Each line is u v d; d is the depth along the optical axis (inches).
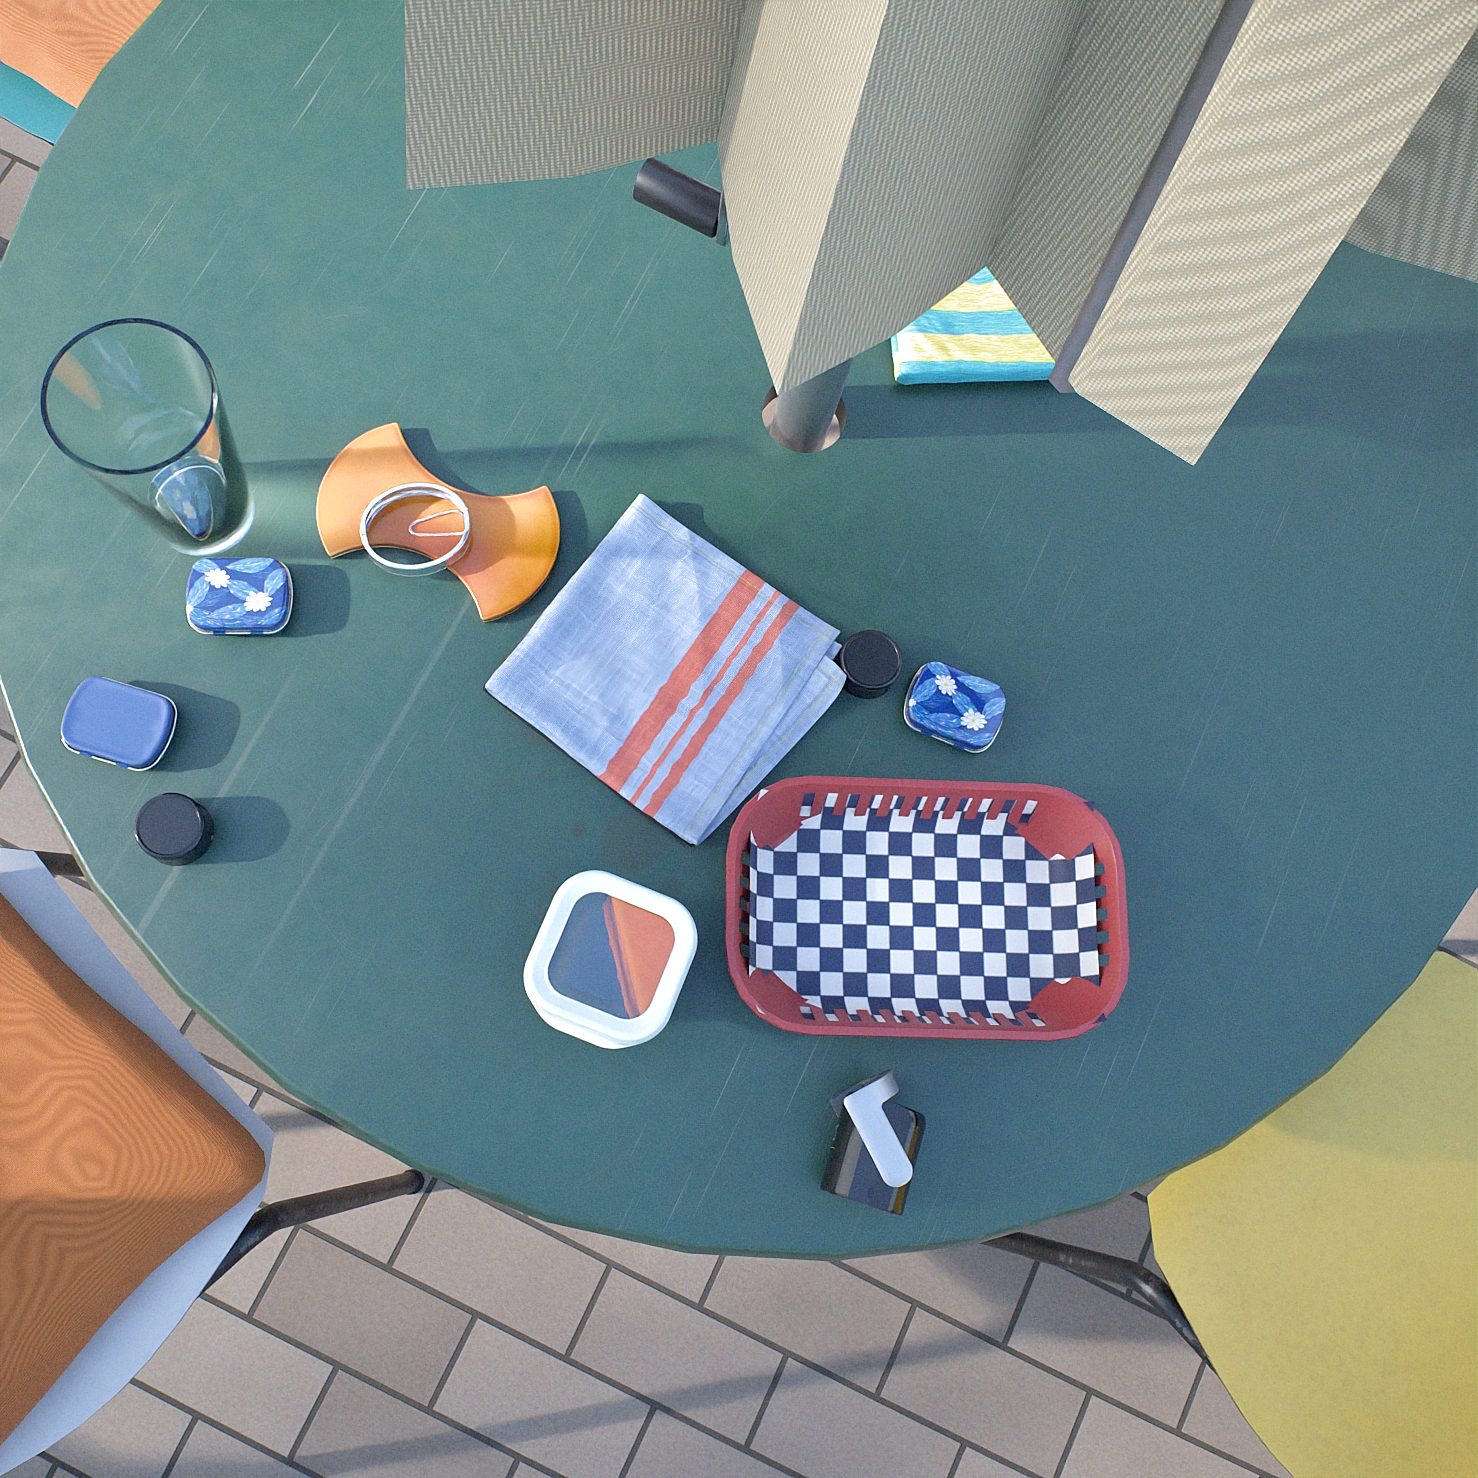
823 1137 32.88
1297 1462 42.40
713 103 17.30
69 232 36.40
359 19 38.66
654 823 34.23
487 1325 57.94
